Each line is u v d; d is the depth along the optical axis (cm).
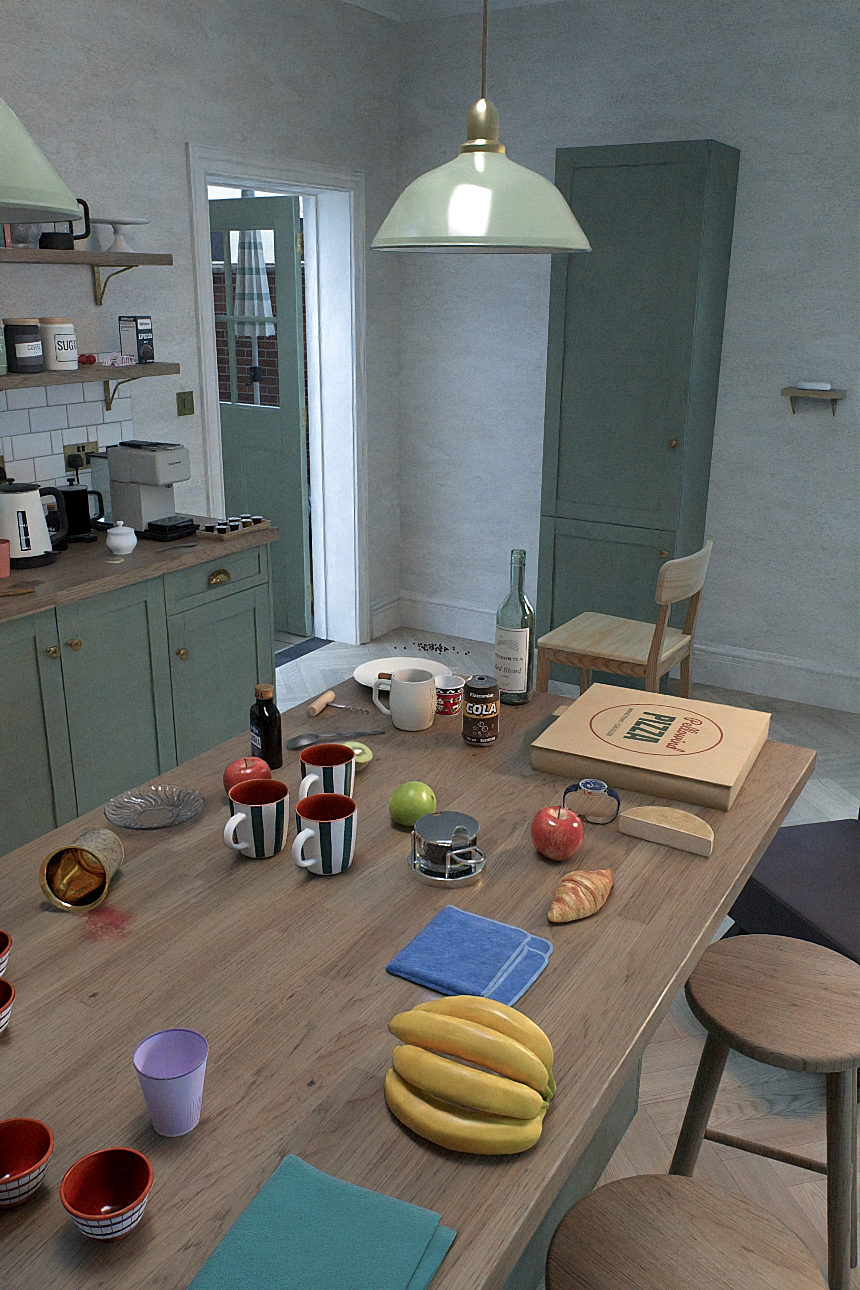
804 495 432.6
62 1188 89.0
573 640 387.8
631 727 184.1
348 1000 120.7
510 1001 119.9
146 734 322.7
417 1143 100.7
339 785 159.7
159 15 353.8
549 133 445.6
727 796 163.9
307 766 159.0
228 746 186.4
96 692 302.4
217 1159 98.7
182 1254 89.0
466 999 107.4
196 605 330.7
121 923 134.7
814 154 397.1
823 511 430.5
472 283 482.0
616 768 171.2
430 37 460.7
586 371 426.3
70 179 335.2
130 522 336.2
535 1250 184.2
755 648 460.7
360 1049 113.0
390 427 515.8
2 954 120.2
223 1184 96.0
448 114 466.0
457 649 517.9
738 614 460.5
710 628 468.7
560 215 137.1
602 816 162.9
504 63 447.3
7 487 296.8
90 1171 92.5
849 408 415.0
